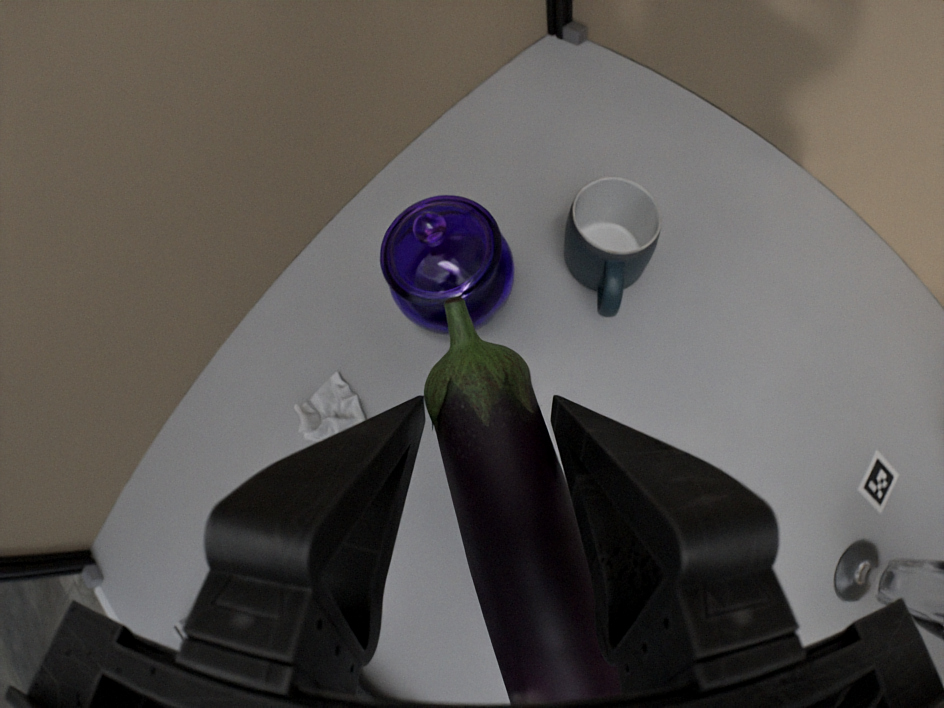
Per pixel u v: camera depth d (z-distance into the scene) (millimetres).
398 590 392
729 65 397
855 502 328
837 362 369
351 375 457
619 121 484
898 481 318
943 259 308
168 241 341
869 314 371
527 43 534
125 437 434
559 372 422
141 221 302
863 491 328
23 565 324
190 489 457
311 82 347
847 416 353
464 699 351
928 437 318
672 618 52
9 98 134
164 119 258
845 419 353
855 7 203
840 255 395
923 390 333
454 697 353
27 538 334
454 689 356
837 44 256
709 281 417
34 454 308
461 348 118
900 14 165
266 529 55
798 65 318
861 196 376
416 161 515
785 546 336
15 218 191
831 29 247
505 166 491
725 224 429
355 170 486
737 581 51
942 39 143
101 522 464
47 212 215
